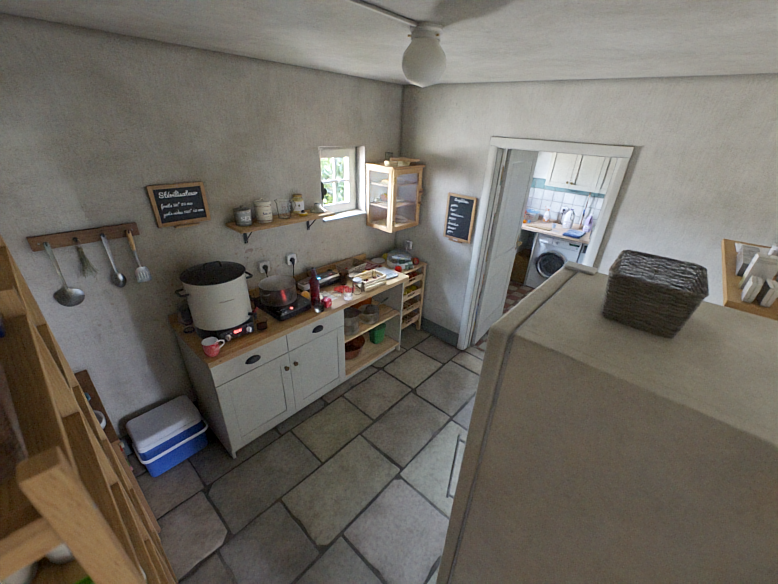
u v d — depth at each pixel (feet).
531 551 3.205
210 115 6.542
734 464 1.886
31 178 5.071
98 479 2.286
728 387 2.127
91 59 5.118
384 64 6.639
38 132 4.969
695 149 6.311
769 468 1.787
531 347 2.499
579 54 4.870
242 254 8.005
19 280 3.596
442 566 4.417
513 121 8.272
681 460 2.063
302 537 6.273
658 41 3.988
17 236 5.166
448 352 11.625
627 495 2.372
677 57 4.718
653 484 2.225
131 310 6.660
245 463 7.541
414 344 11.947
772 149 5.693
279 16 3.846
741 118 5.811
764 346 2.579
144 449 6.724
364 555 6.063
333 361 9.029
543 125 7.865
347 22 3.931
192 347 6.585
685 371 2.251
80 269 5.860
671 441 2.066
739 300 3.306
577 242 14.632
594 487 2.527
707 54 4.461
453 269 10.934
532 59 5.394
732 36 3.641
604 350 2.423
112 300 6.366
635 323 2.709
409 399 9.551
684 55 4.584
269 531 6.336
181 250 6.972
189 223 6.846
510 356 2.648
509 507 3.210
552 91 7.527
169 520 6.415
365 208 10.546
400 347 11.742
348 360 10.393
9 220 5.049
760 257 3.385
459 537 4.005
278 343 7.357
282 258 8.880
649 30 3.597
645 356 2.382
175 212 6.622
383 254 11.591
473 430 3.197
